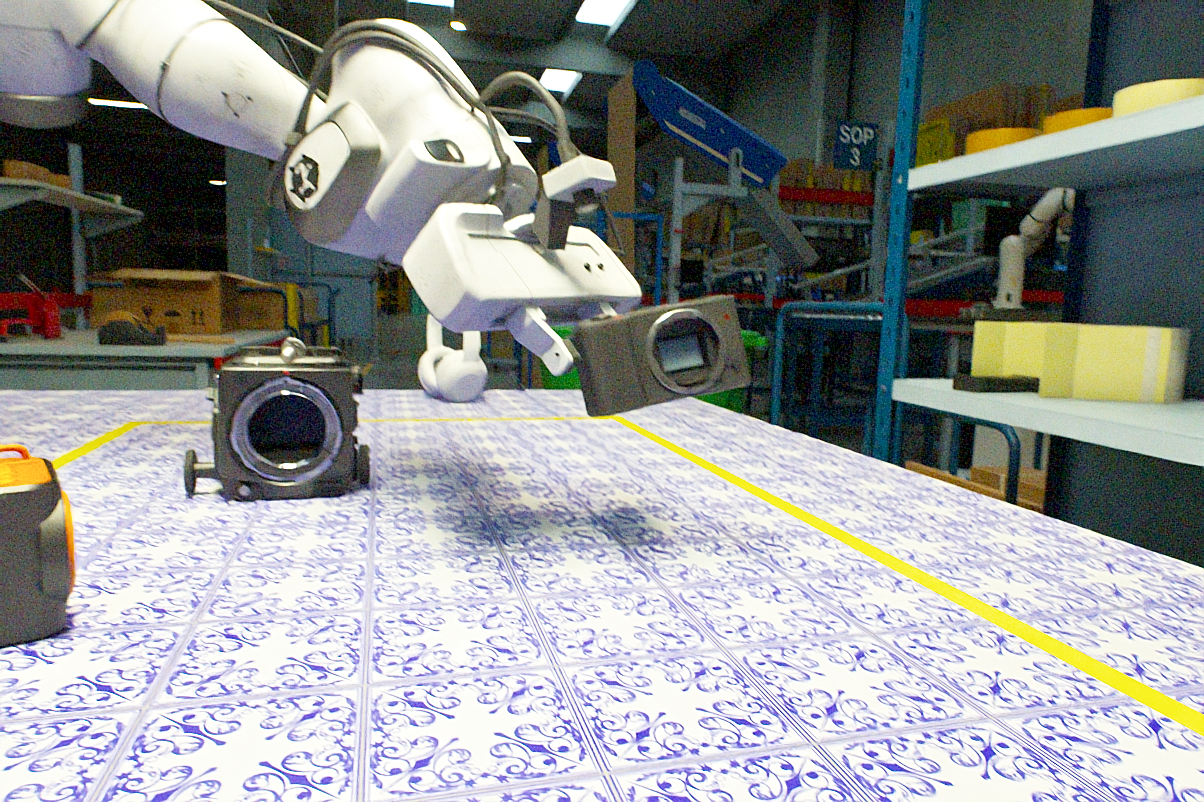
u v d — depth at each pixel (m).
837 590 0.490
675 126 4.223
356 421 0.686
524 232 0.548
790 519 0.650
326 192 0.573
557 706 0.339
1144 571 0.546
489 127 0.545
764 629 0.427
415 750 0.303
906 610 0.461
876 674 0.378
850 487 0.775
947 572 0.530
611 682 0.362
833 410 4.601
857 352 7.630
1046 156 0.972
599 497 0.703
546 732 0.318
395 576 0.489
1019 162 1.016
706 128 4.264
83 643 0.384
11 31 0.676
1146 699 0.362
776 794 0.283
